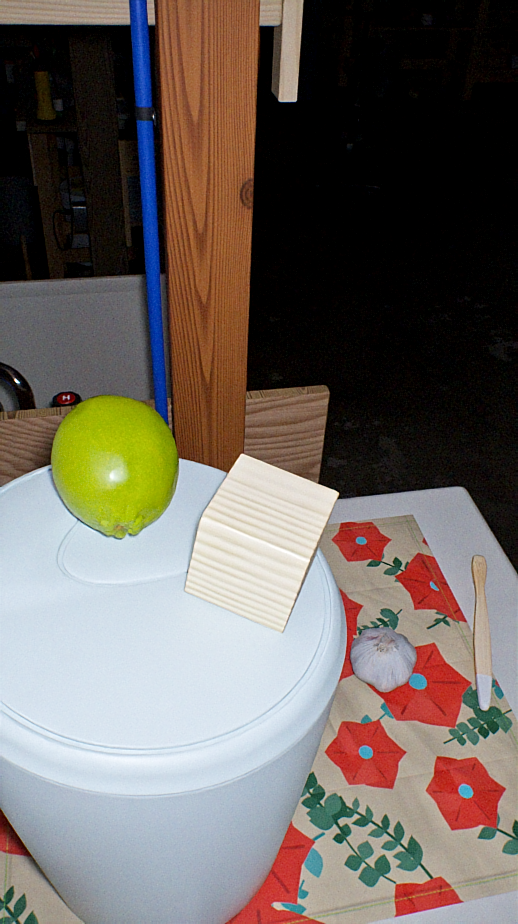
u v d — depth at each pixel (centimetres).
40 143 315.5
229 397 91.5
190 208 75.5
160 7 63.9
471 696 59.1
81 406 35.5
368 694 58.8
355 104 469.2
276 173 503.8
